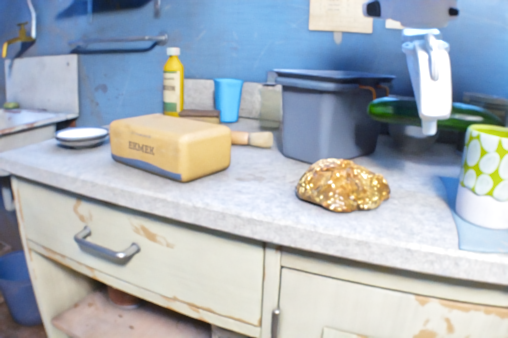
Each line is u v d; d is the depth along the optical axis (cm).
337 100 57.3
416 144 72.0
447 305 38.4
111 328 73.8
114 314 78.5
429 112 41.8
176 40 105.2
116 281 58.0
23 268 145.6
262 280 47.2
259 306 48.1
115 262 56.9
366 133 66.5
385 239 37.3
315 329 45.7
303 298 45.2
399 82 85.6
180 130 51.2
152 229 51.9
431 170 61.0
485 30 74.9
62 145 67.8
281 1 91.4
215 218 44.2
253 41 96.7
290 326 47.0
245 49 98.1
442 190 51.7
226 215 43.5
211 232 48.0
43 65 127.6
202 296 51.4
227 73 101.7
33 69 130.5
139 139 53.1
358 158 66.4
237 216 42.9
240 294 48.7
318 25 89.0
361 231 38.9
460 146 71.3
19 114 132.4
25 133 109.3
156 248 52.5
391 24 82.5
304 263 44.1
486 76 77.3
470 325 37.8
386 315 41.6
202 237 48.8
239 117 101.3
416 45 44.4
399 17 44.1
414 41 49.6
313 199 44.6
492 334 36.9
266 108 97.5
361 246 38.1
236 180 52.9
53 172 54.2
